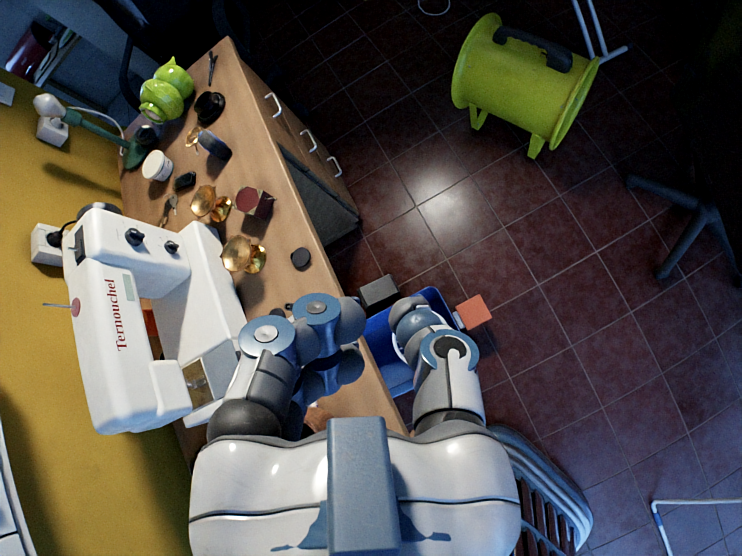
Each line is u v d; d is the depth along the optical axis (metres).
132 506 0.559
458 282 1.290
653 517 0.903
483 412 0.124
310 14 1.780
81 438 0.545
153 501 0.606
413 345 0.154
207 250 0.668
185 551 0.595
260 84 0.986
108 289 0.460
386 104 1.508
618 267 1.094
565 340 1.128
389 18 1.583
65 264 0.484
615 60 1.172
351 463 0.069
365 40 1.609
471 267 1.281
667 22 1.095
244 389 0.111
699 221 0.918
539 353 1.153
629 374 1.030
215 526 0.079
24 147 0.680
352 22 1.660
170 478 0.676
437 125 1.408
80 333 0.440
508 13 1.366
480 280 1.263
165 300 0.671
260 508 0.081
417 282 1.344
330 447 0.073
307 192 1.066
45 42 1.576
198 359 0.617
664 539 0.855
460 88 1.118
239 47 1.132
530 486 0.883
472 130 1.353
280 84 1.754
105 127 1.019
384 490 0.064
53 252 0.630
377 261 1.413
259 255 0.680
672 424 0.944
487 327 1.230
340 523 0.059
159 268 0.575
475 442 0.097
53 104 0.632
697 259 0.989
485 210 1.292
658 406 0.974
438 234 1.343
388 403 0.561
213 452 0.090
